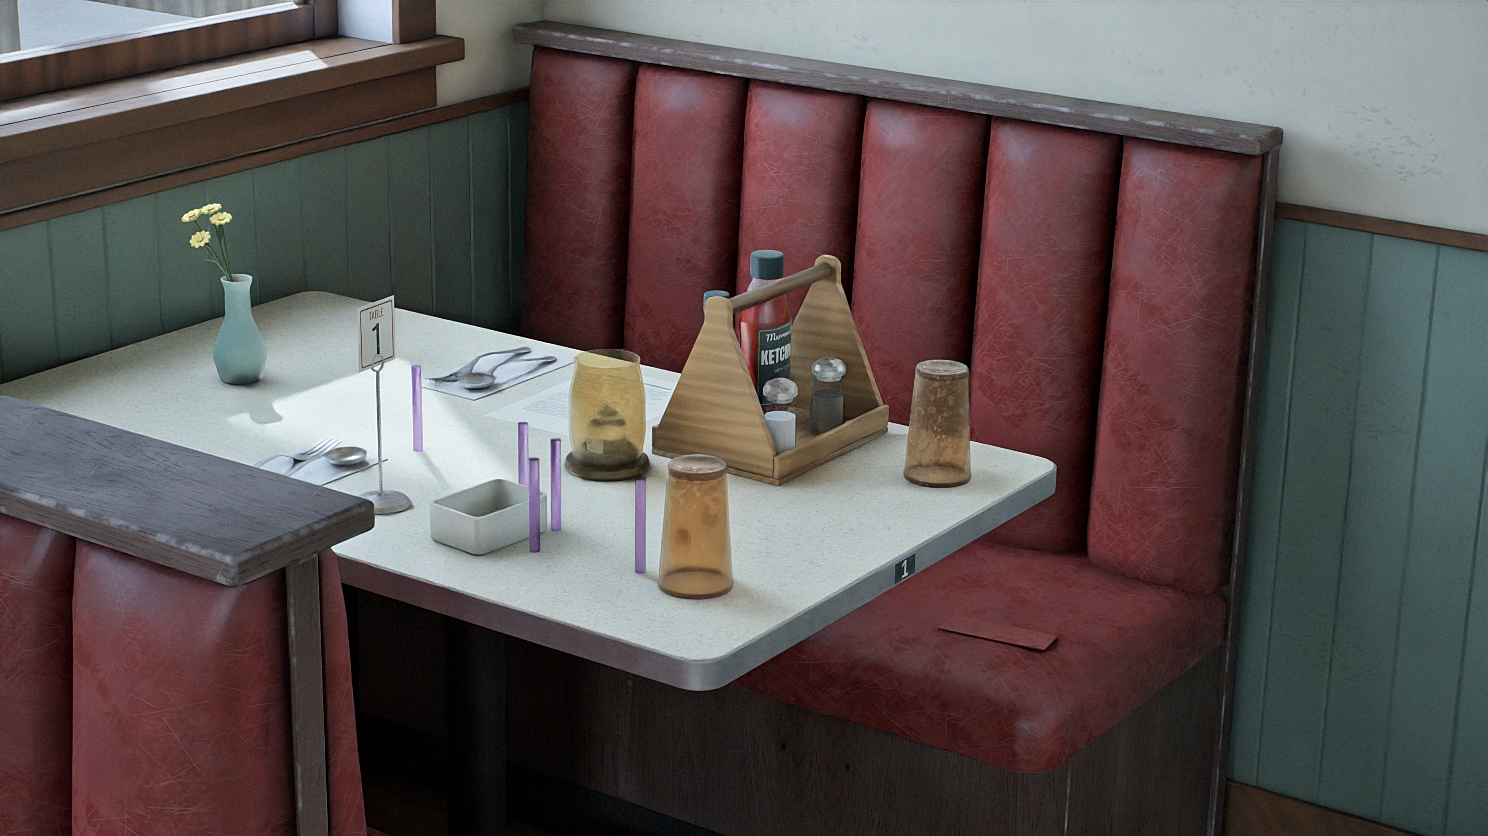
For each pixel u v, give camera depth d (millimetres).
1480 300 3202
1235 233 3253
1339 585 3413
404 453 2932
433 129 3776
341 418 3044
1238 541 3407
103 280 3305
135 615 1897
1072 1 3420
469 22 3798
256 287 3537
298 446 2948
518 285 4013
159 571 1895
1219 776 3519
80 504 1919
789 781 3386
